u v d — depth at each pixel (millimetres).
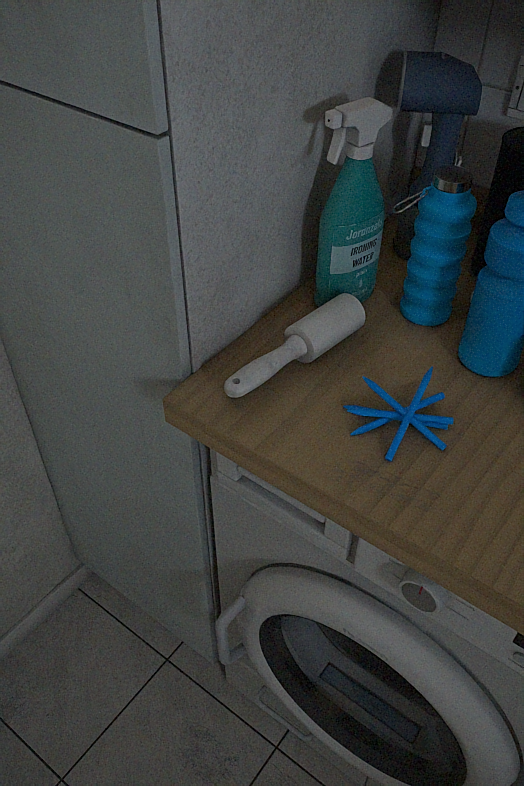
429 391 817
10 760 1341
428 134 918
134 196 690
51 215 805
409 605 833
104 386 973
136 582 1384
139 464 1050
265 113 734
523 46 923
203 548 1092
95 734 1378
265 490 908
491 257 740
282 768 1335
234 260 807
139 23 559
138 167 661
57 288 896
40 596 1522
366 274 910
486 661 799
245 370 787
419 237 835
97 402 1018
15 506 1324
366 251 881
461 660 831
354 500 698
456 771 949
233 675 1379
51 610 1560
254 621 1042
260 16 661
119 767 1334
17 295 981
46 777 1320
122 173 681
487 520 681
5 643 1469
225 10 620
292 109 772
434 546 658
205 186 704
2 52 690
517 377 837
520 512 688
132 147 650
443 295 877
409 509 690
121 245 752
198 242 735
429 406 798
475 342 811
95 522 1331
